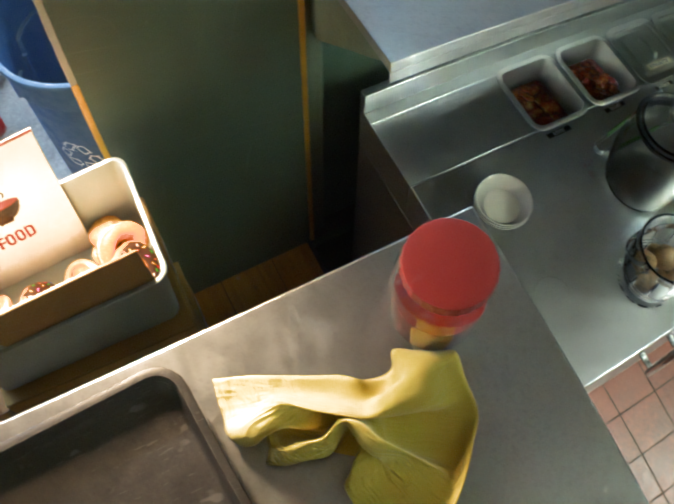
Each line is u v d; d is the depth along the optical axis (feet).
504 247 4.366
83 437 2.183
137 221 4.330
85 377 3.981
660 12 5.272
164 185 4.705
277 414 2.114
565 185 4.558
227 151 4.735
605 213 4.478
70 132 6.029
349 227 6.640
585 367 4.046
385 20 3.208
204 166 4.751
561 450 2.198
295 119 4.800
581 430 2.225
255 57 4.048
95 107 3.722
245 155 4.882
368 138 4.912
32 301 2.940
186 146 4.461
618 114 4.817
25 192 3.652
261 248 6.226
